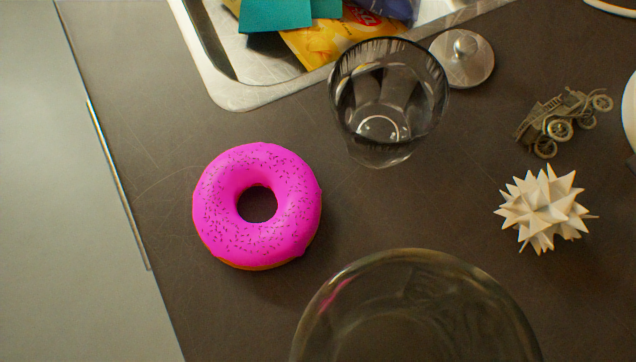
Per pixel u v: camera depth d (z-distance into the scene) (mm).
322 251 480
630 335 456
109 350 1282
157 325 1298
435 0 759
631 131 501
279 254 447
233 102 524
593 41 542
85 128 1458
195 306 467
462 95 526
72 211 1388
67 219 1381
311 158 507
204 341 458
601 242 480
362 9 729
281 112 522
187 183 501
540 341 455
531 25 549
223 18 754
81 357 1278
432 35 547
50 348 1285
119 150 512
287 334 459
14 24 1560
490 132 514
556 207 440
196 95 529
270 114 522
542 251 478
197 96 528
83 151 1438
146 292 1323
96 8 560
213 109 524
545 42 543
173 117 522
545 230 442
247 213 492
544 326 459
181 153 510
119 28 553
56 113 1473
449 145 510
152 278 1333
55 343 1289
